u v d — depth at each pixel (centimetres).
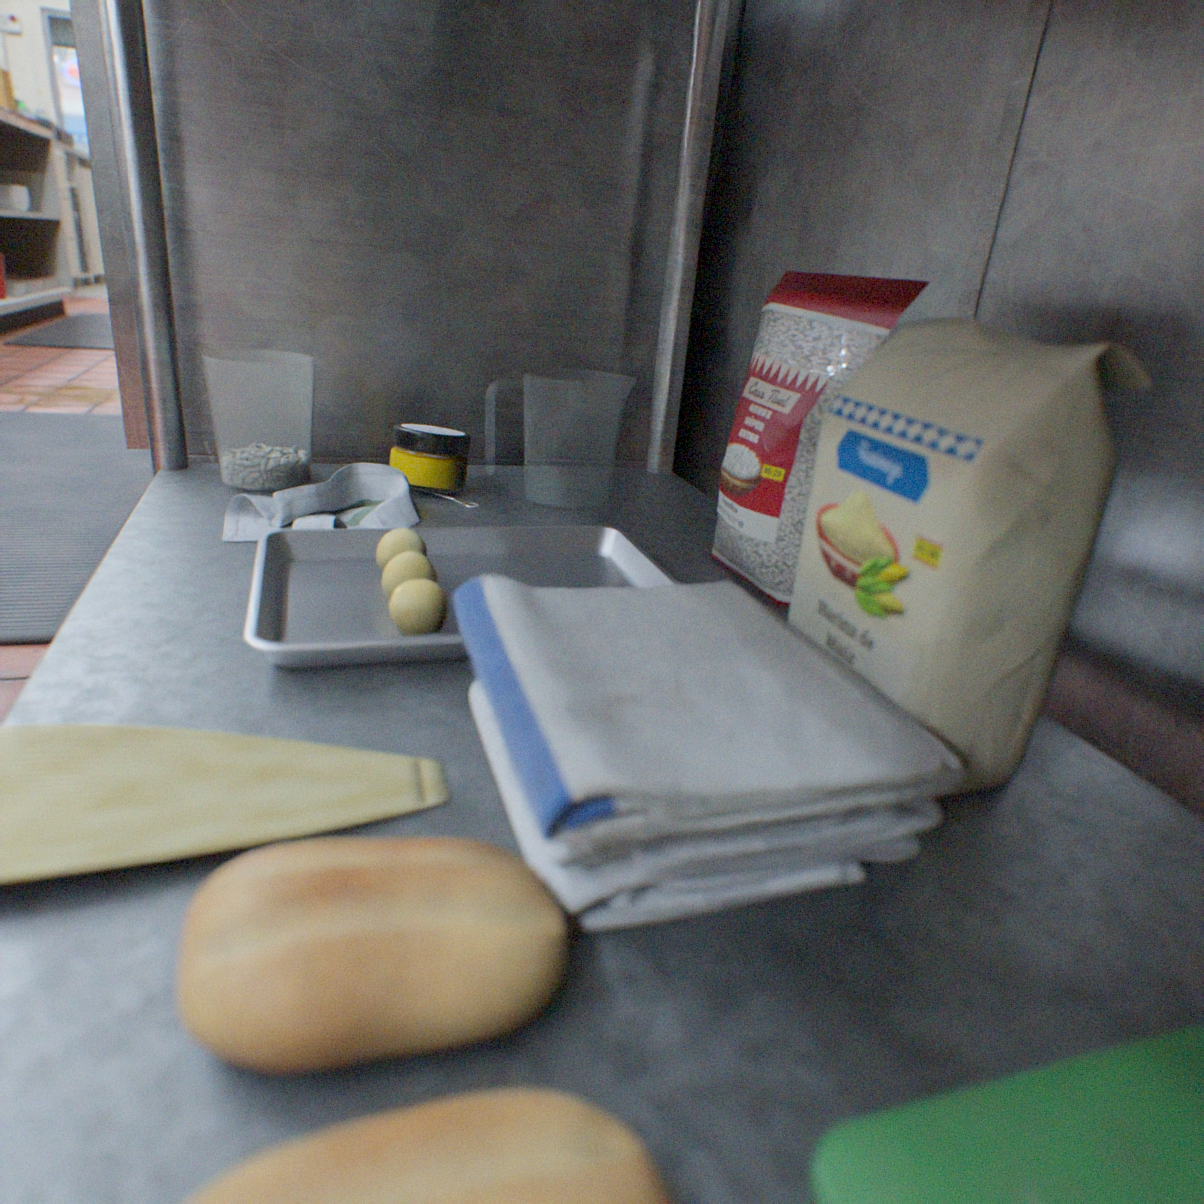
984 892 40.4
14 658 102.8
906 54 82.1
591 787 31.4
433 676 55.8
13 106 505.9
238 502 83.0
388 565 64.7
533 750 34.5
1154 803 49.1
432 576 65.3
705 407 127.5
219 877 31.8
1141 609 60.9
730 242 117.8
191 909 30.4
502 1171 22.3
